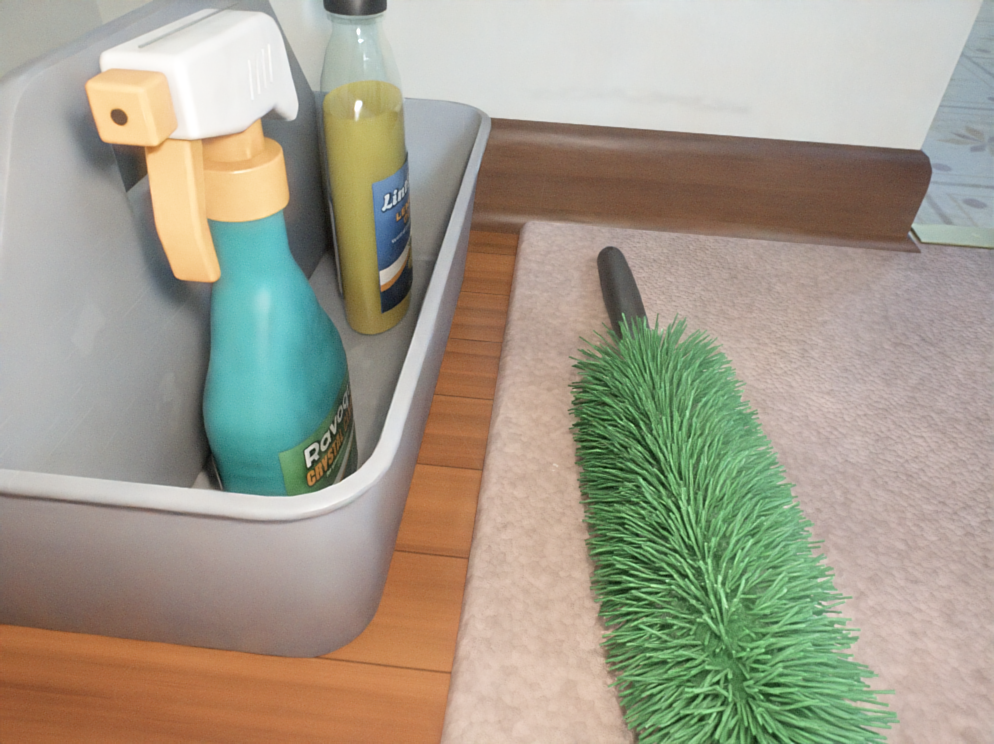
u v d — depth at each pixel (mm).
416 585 330
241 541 234
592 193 575
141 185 307
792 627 216
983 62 1000
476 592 315
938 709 282
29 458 243
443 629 313
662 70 523
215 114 208
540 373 433
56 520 236
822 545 342
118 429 294
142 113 181
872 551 340
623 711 276
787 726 203
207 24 219
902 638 305
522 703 277
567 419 403
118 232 281
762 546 252
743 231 575
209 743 273
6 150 222
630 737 269
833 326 484
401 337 470
